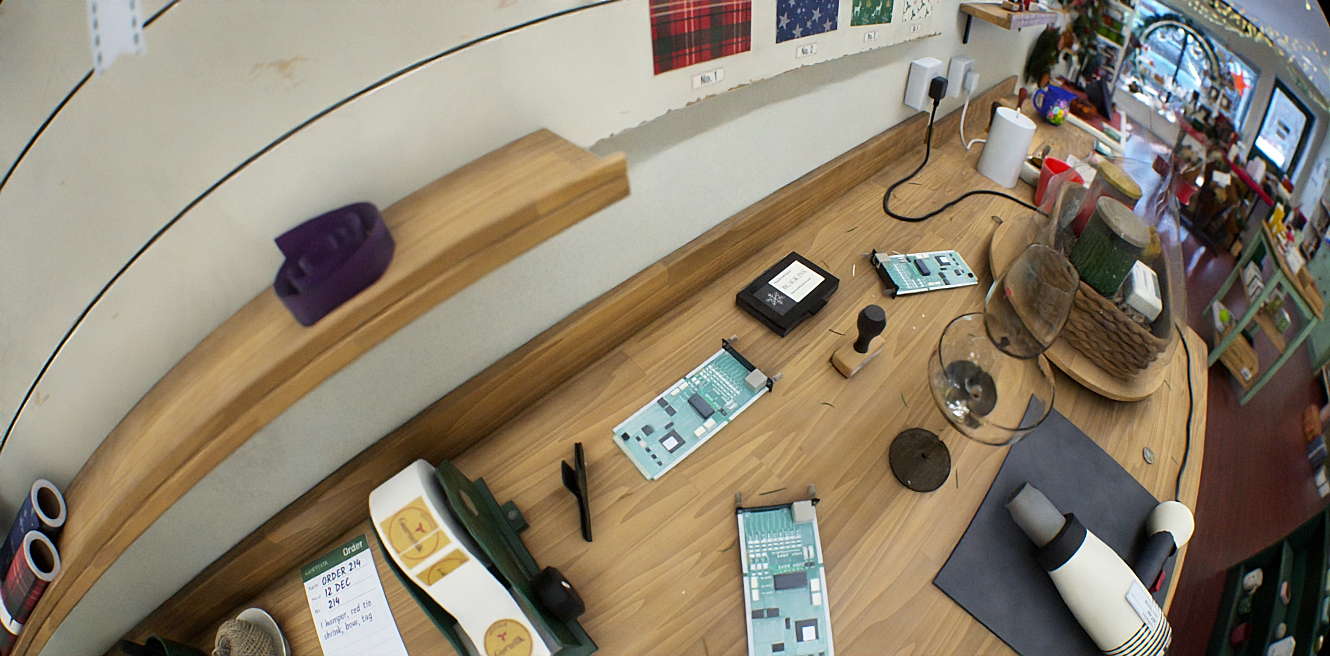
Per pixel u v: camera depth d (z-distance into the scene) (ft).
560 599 0.970
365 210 0.726
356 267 0.621
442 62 0.731
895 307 1.698
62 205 0.268
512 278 1.270
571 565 1.190
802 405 1.467
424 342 1.181
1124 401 1.253
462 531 0.971
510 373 1.390
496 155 0.902
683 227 1.638
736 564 1.160
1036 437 1.243
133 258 0.466
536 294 1.368
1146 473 1.036
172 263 0.528
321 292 0.586
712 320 1.732
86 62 0.197
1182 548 0.785
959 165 2.388
